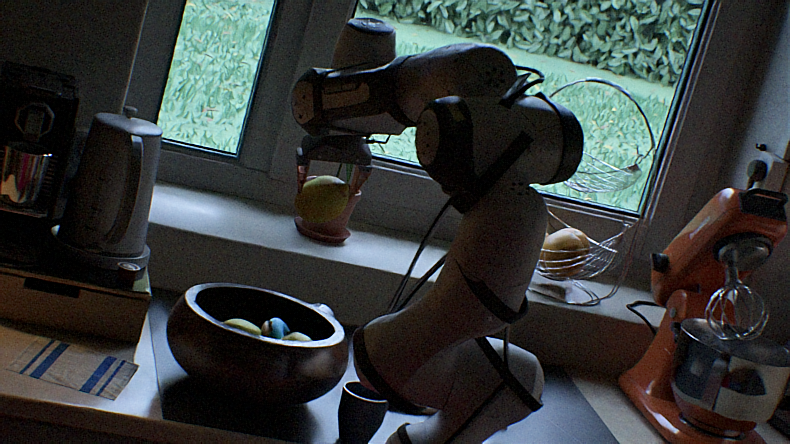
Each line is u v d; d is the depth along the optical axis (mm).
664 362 3191
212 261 3123
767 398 2986
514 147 2053
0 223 2774
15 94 2716
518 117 2068
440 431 2220
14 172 2673
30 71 2835
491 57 2129
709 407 2949
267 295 2825
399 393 2187
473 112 2049
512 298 2100
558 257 3305
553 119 2093
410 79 2224
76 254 2821
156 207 3186
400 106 2243
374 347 2173
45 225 2790
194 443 2538
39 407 2475
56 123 2742
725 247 3084
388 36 2459
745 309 3394
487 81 2121
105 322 2771
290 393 2606
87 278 2759
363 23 2470
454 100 2057
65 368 2613
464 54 2133
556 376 3243
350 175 3164
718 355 2965
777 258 3372
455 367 2176
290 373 2589
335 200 2651
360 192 3287
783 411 3265
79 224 2827
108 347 2753
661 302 3280
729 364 2959
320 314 2785
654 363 3220
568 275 3334
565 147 2089
